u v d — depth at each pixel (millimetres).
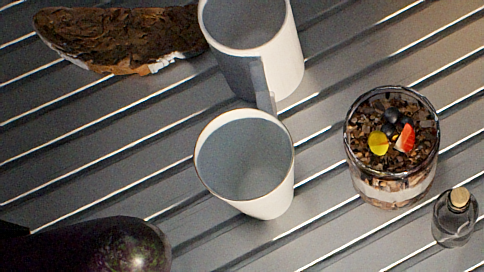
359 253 667
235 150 646
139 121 712
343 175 689
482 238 667
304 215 679
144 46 718
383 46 725
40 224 686
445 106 705
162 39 719
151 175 697
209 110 718
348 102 710
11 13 760
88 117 715
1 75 730
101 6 751
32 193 699
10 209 704
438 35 736
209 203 686
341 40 729
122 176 697
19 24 745
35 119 716
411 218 687
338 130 715
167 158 700
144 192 692
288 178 594
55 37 725
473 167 686
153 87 722
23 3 756
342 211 692
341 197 683
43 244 344
